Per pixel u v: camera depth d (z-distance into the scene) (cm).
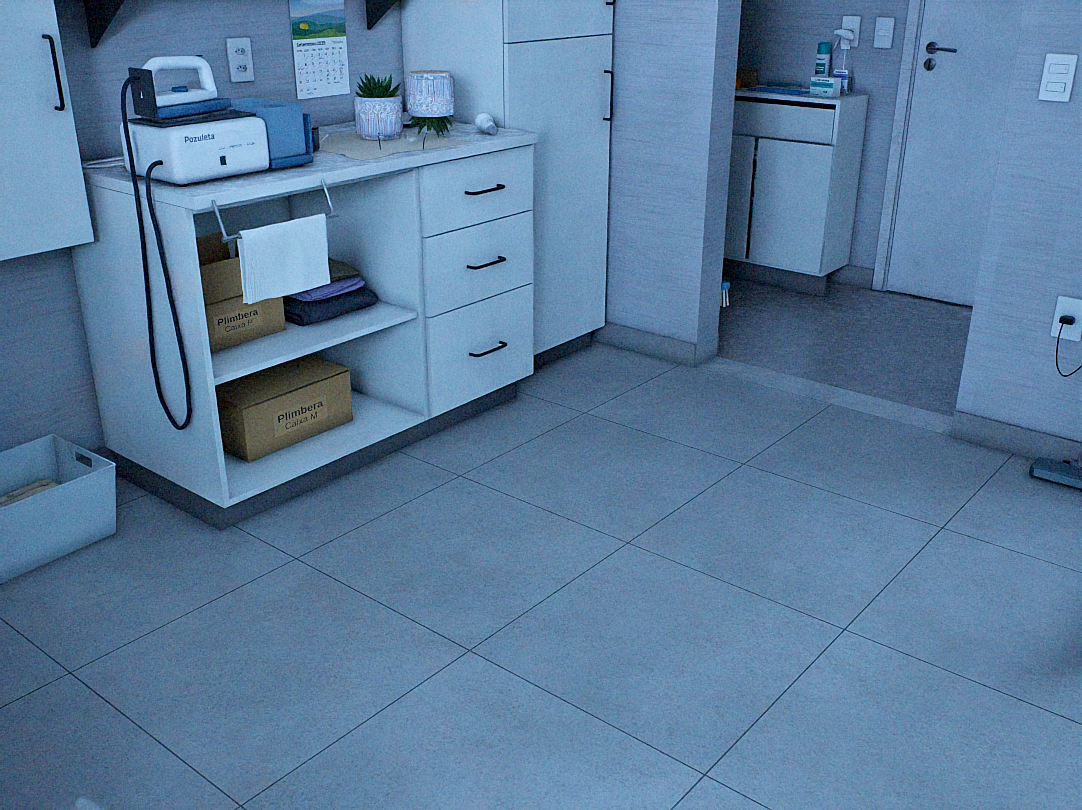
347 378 314.3
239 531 280.5
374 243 314.2
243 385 301.3
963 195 445.3
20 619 243.4
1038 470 307.4
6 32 237.3
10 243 249.8
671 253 383.5
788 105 452.2
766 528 282.3
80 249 280.5
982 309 318.0
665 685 221.8
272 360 274.5
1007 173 301.7
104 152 284.7
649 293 395.2
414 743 205.4
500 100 335.1
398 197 301.5
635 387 373.6
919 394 368.0
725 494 300.0
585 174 373.6
